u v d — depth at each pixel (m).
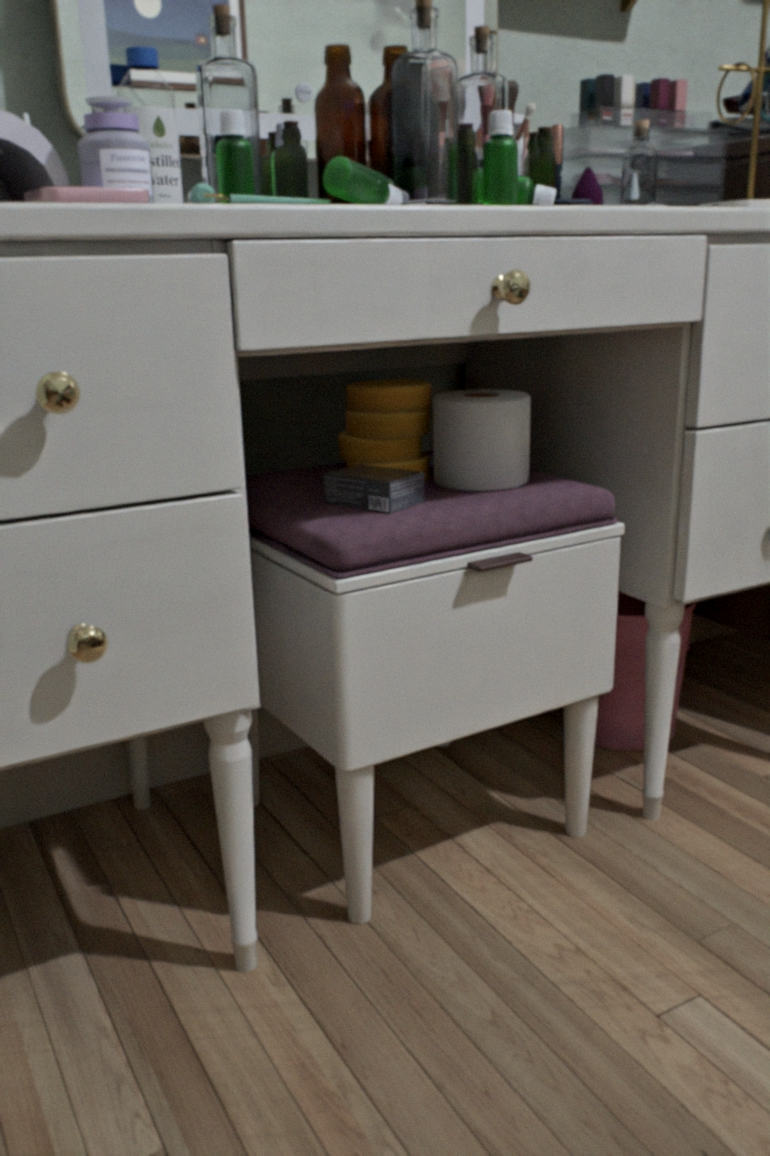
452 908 1.135
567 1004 0.985
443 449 1.143
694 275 1.054
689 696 1.666
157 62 1.070
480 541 1.049
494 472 1.127
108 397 0.788
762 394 1.150
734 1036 0.940
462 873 1.200
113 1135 0.848
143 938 1.097
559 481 1.177
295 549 1.043
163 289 0.788
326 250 0.846
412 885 1.179
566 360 1.271
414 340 0.932
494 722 1.115
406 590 1.007
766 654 1.833
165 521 0.837
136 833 1.301
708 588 1.188
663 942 1.070
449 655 1.057
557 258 0.963
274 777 1.435
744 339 1.113
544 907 1.132
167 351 0.802
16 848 1.273
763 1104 0.864
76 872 1.219
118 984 1.027
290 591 1.055
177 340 0.803
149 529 0.832
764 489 1.192
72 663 0.828
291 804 1.362
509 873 1.197
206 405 0.829
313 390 1.396
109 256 0.763
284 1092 0.888
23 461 0.769
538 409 1.337
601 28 1.476
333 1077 0.903
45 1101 0.884
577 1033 0.947
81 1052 0.938
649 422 1.161
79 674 0.834
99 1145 0.838
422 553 1.014
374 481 1.044
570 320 0.989
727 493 1.163
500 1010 0.978
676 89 1.349
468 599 1.052
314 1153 0.826
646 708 1.261
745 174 1.435
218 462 0.846
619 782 1.398
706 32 1.571
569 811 1.259
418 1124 0.851
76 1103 0.881
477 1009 0.980
